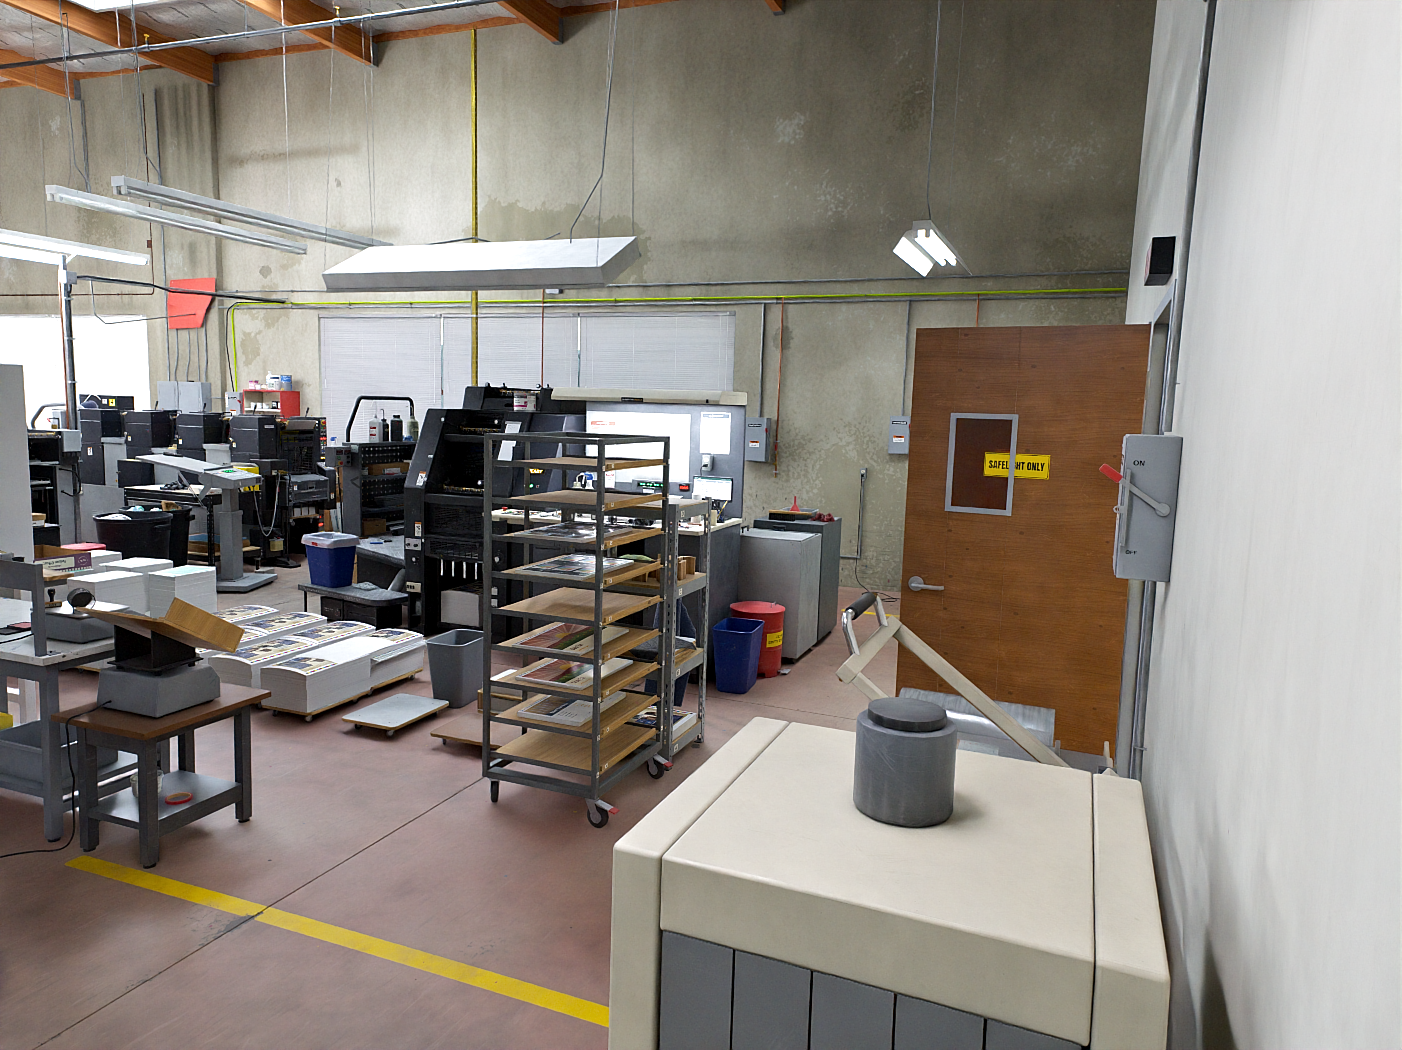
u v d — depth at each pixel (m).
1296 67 1.275
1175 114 3.830
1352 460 0.831
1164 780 2.149
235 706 3.756
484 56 10.447
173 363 12.571
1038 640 4.010
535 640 4.142
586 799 3.935
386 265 7.274
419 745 4.821
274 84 11.595
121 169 12.706
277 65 11.548
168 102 12.139
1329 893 0.807
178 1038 2.636
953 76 8.611
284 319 11.909
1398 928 0.645
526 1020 2.728
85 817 3.642
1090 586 3.896
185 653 3.694
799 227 9.280
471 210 10.706
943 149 8.701
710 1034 1.183
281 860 3.617
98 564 6.583
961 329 4.041
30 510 4.712
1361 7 0.959
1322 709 0.865
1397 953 0.645
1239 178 1.725
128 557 7.851
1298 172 1.188
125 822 3.565
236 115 11.870
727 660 5.798
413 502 6.901
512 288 6.778
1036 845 1.255
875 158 8.940
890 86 8.828
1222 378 1.702
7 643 3.767
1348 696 0.789
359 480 8.257
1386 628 0.707
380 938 3.117
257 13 10.459
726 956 1.163
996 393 3.998
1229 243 1.776
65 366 9.403
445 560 7.021
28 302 13.653
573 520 4.544
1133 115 8.097
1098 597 3.886
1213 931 1.369
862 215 9.036
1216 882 1.368
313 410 11.876
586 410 6.851
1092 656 3.918
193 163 12.086
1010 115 8.460
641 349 10.091
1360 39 0.949
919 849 1.230
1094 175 8.250
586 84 10.010
